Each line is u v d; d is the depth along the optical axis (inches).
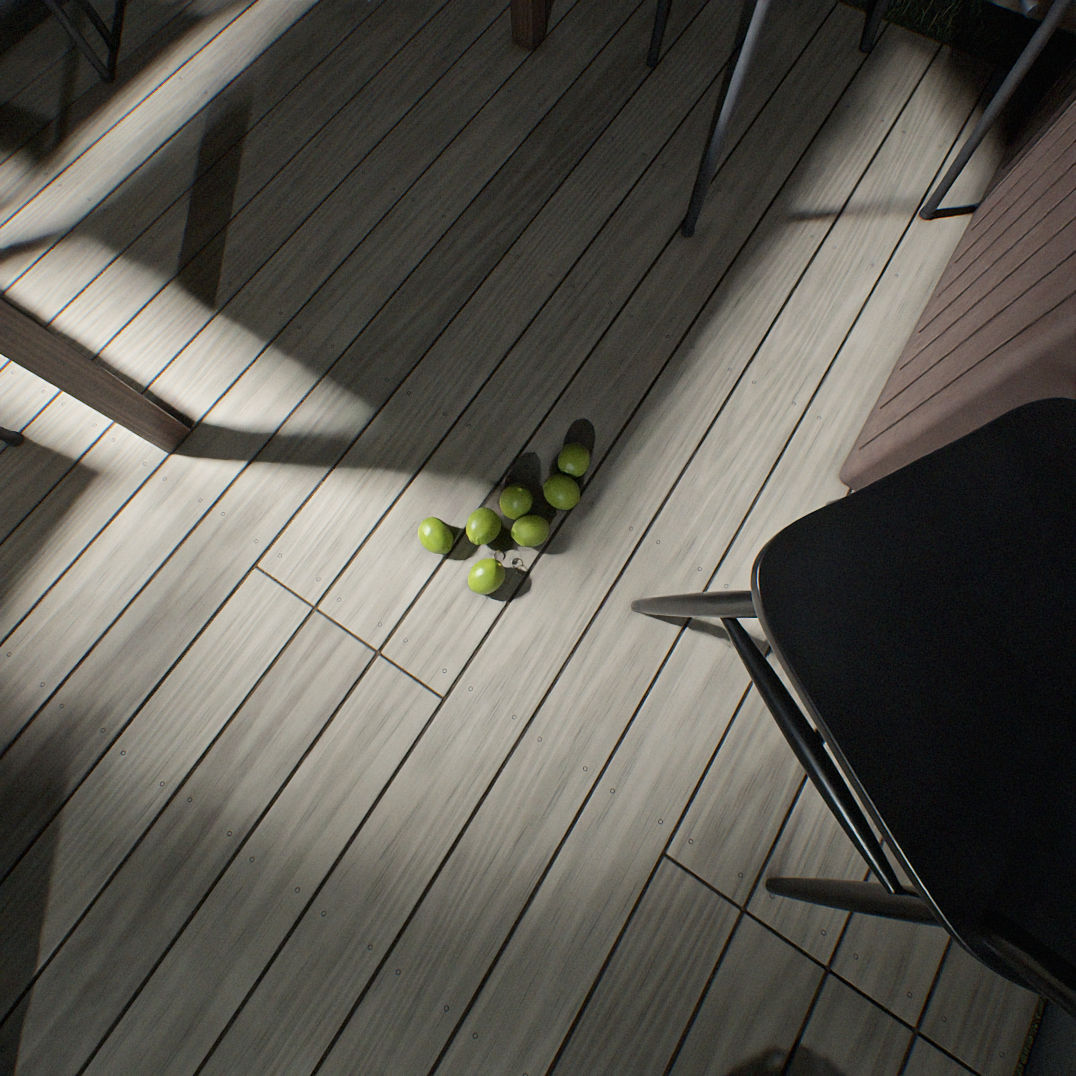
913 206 45.03
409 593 36.41
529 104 48.61
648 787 32.95
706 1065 29.08
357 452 39.31
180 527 37.86
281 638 35.67
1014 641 17.80
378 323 42.34
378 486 38.56
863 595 18.15
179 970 30.56
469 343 41.75
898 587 18.22
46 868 32.06
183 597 36.49
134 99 49.28
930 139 47.06
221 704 34.55
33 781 33.39
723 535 37.30
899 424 32.26
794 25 51.15
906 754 16.91
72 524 38.01
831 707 17.26
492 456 39.11
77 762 33.67
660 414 39.91
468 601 36.22
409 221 45.08
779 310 42.36
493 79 49.51
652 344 41.57
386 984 30.28
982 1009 29.62
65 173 46.92
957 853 16.22
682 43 50.59
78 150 47.64
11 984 30.45
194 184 46.58
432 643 35.48
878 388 40.33
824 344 41.42
